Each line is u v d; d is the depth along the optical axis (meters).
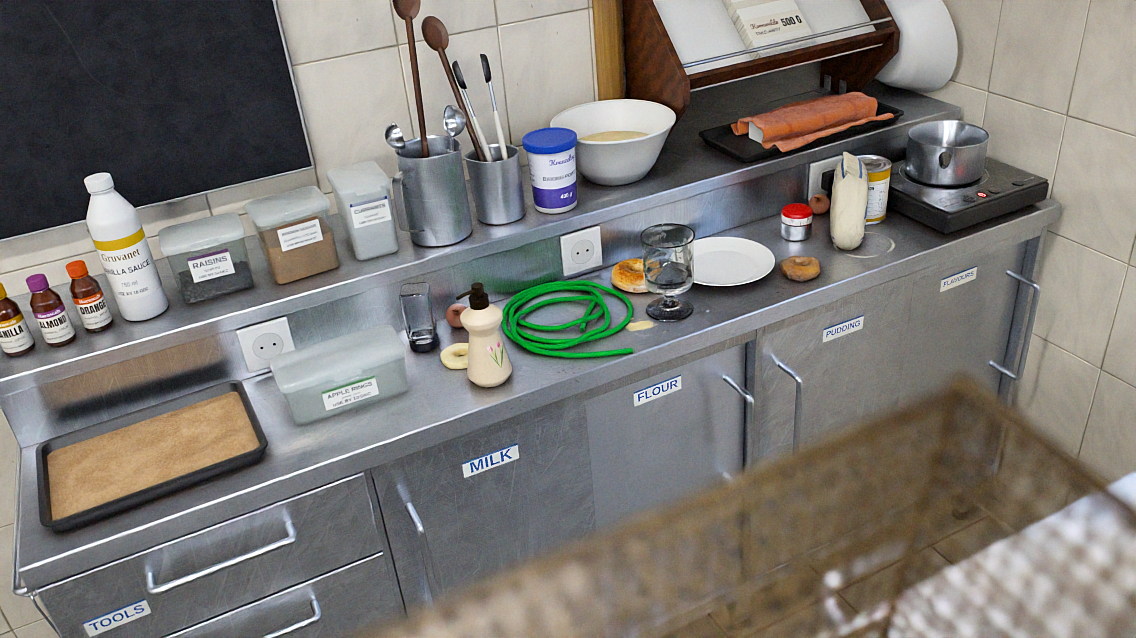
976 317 2.038
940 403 0.332
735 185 1.893
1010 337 2.127
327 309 1.599
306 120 1.741
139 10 1.519
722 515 0.290
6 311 1.418
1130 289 1.864
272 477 1.356
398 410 1.475
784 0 1.976
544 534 1.691
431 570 1.514
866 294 1.796
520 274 1.749
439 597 1.554
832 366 1.855
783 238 1.883
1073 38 1.814
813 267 1.729
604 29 1.921
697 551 0.279
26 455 1.447
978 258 1.950
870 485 0.342
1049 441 0.309
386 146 1.834
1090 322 1.971
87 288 1.463
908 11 2.026
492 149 1.749
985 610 0.360
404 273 1.630
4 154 1.521
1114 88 1.769
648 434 1.729
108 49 1.523
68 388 1.456
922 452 0.308
